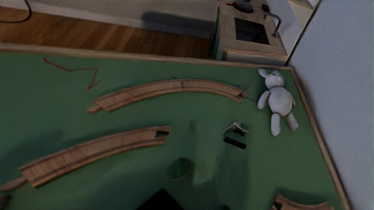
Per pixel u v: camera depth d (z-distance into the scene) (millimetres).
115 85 370
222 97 483
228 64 574
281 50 805
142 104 370
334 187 460
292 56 806
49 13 827
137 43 955
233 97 489
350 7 518
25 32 724
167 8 1033
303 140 519
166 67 461
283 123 526
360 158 435
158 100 392
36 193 231
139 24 1022
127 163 295
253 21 871
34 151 255
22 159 244
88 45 815
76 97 323
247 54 686
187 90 439
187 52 1088
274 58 773
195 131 385
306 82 682
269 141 459
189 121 394
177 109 399
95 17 911
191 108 417
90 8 885
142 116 354
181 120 387
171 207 261
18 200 221
